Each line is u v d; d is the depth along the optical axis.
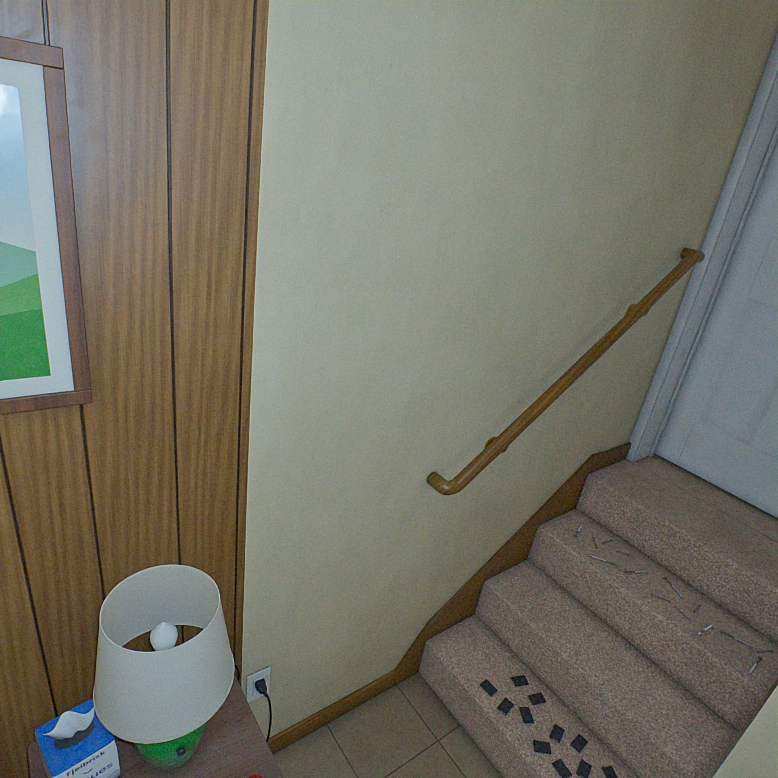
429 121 1.037
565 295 1.560
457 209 1.175
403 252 1.135
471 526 1.794
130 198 0.784
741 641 1.643
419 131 1.033
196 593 1.060
